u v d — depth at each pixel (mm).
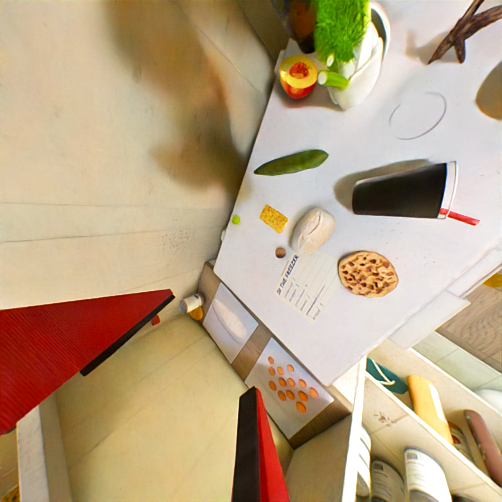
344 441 346
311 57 306
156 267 515
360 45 199
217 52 332
